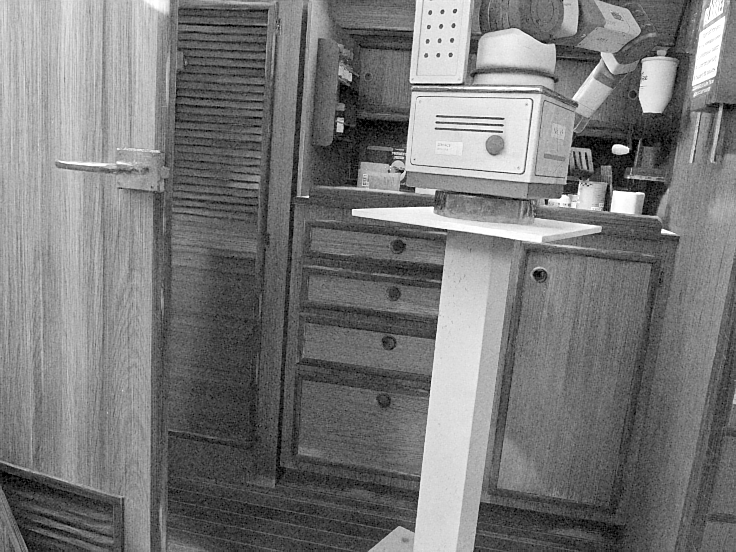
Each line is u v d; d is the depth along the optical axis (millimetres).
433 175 1147
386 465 1772
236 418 1868
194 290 1825
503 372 1666
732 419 1522
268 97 1669
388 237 1656
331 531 1701
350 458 1790
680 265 1479
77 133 922
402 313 1678
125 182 891
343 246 1685
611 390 1610
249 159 1722
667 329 1522
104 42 883
